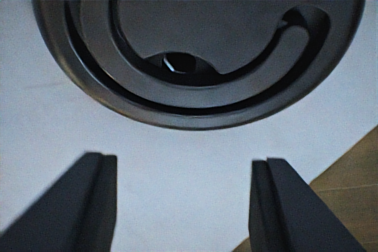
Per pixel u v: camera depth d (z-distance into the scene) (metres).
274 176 0.102
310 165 0.315
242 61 0.255
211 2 0.241
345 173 1.427
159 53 0.253
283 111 0.297
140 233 0.340
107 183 0.101
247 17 0.244
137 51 0.252
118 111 0.268
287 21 0.250
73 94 0.293
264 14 0.244
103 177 0.102
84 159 0.107
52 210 0.087
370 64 0.284
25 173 0.318
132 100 0.266
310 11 0.253
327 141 0.307
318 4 0.241
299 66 0.262
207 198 0.326
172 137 0.306
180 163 0.314
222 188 0.323
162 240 0.342
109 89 0.262
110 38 0.250
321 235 0.082
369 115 0.298
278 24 0.246
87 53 0.260
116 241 0.343
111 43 0.251
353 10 0.243
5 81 0.289
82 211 0.091
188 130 0.274
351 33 0.249
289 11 0.253
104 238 0.096
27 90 0.291
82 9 0.243
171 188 0.323
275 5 0.242
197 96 0.264
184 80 0.264
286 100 0.265
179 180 0.320
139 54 0.253
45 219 0.084
